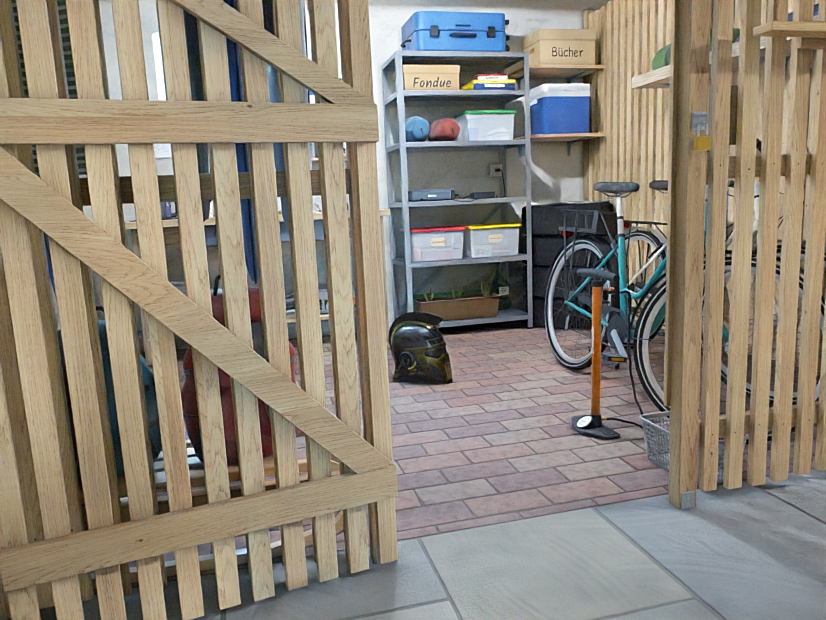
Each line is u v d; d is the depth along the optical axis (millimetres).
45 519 1283
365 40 1421
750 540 1699
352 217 1529
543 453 2345
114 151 1373
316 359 1473
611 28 4436
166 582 1550
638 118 4226
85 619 1496
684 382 1820
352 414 1528
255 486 1453
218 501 1423
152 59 4106
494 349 3971
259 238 1383
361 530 1579
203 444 1392
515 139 4653
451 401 2990
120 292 1285
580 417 2644
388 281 4706
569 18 4746
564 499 1977
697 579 1540
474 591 1535
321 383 1485
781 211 3158
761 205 1809
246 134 1323
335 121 1395
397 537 1799
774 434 1943
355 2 1401
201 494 1552
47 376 1251
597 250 3246
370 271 1498
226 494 1428
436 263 4300
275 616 1475
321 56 1386
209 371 1377
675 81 1727
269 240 1393
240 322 1390
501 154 4763
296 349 4228
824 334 1938
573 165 4934
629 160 4354
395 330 3396
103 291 1272
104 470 1316
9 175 1163
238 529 1427
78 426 1285
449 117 4638
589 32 4434
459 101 4625
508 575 1594
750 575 1546
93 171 1237
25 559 1257
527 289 4597
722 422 1901
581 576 1575
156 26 4084
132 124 1234
